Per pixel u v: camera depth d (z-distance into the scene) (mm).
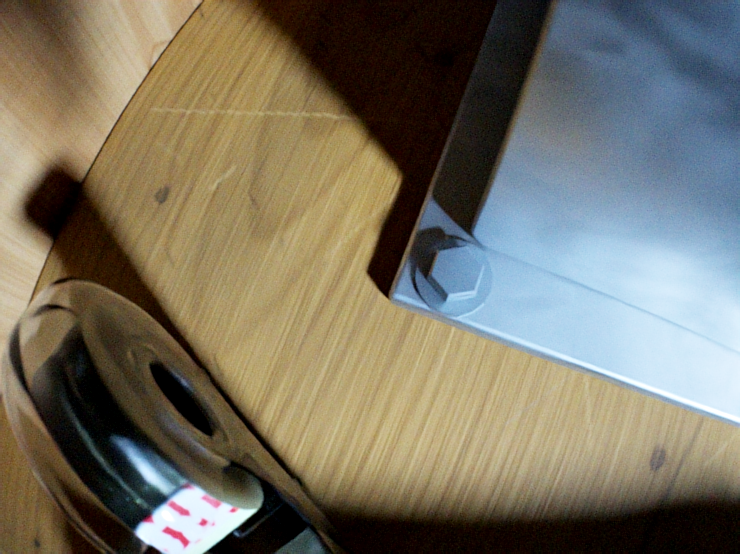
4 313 136
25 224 136
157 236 151
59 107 133
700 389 123
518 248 128
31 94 117
